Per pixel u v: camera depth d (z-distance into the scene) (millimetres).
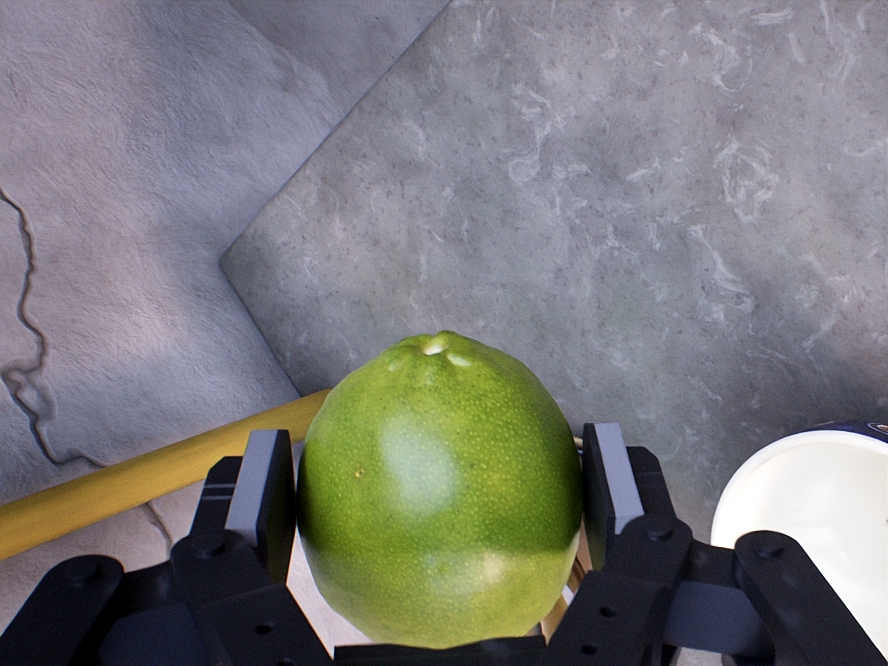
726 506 449
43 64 599
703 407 515
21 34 597
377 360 219
